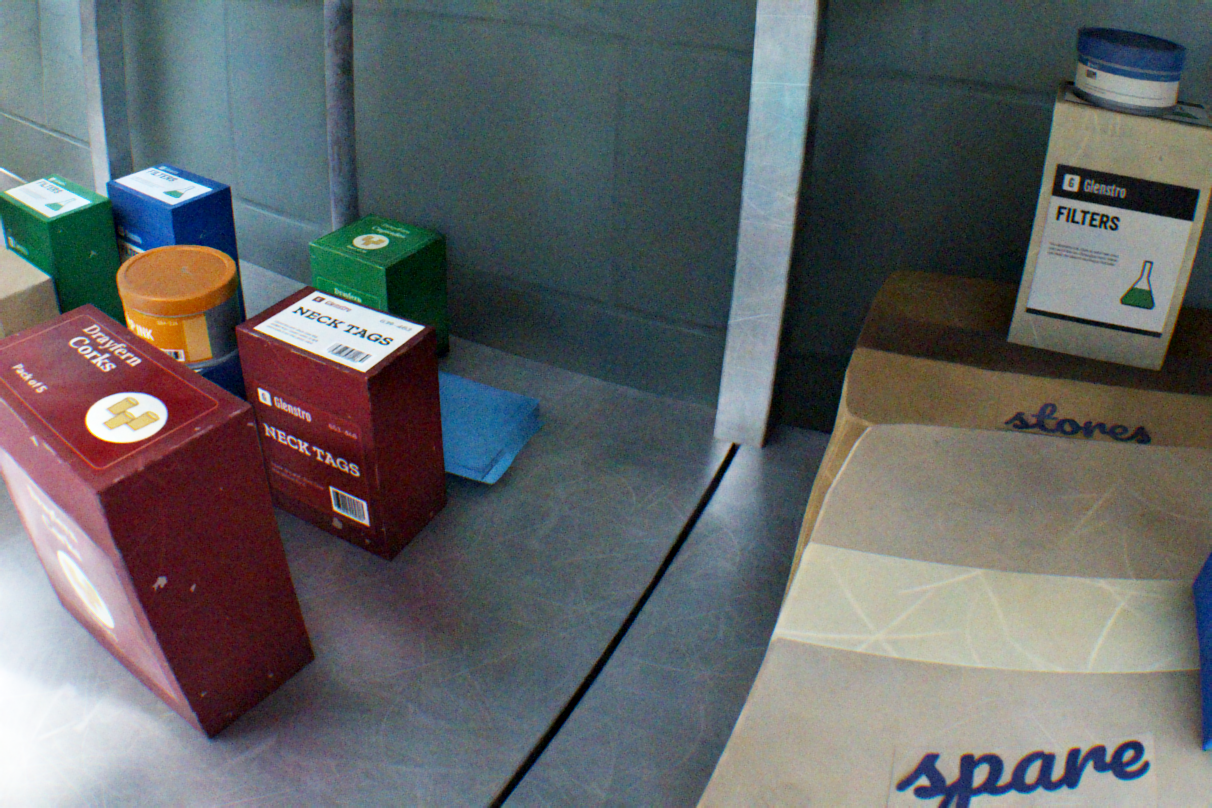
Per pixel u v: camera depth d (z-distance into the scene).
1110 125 0.397
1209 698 0.136
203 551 0.305
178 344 0.458
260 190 0.886
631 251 0.710
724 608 0.441
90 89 0.877
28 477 0.301
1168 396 0.369
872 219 0.621
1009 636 0.191
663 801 0.299
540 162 0.729
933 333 0.459
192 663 0.293
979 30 0.564
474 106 0.746
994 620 0.199
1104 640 0.179
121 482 0.267
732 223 0.668
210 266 0.500
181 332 0.458
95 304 0.621
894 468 0.282
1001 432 0.298
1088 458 0.273
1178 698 0.145
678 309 0.702
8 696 0.268
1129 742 0.136
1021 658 0.181
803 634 0.204
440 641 0.404
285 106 0.845
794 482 0.563
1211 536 0.211
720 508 0.536
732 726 0.348
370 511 0.458
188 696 0.288
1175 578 0.197
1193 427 0.337
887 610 0.211
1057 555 0.223
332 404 0.448
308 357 0.448
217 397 0.333
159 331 0.454
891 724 0.166
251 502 0.333
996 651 0.186
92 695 0.298
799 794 0.146
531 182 0.737
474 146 0.754
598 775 0.316
